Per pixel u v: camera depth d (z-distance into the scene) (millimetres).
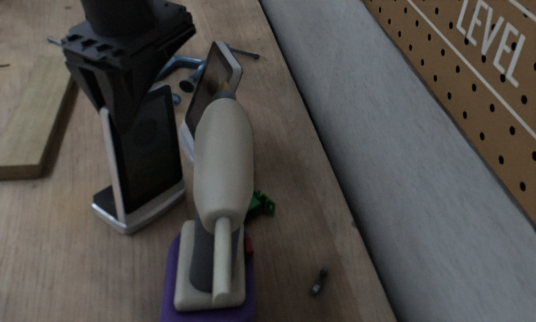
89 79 539
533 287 404
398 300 597
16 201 609
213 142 458
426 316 543
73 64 532
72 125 720
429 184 535
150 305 533
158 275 560
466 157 477
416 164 558
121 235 592
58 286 536
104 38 520
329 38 791
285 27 1004
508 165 389
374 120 651
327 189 699
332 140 781
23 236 575
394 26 549
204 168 437
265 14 1143
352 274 599
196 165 451
